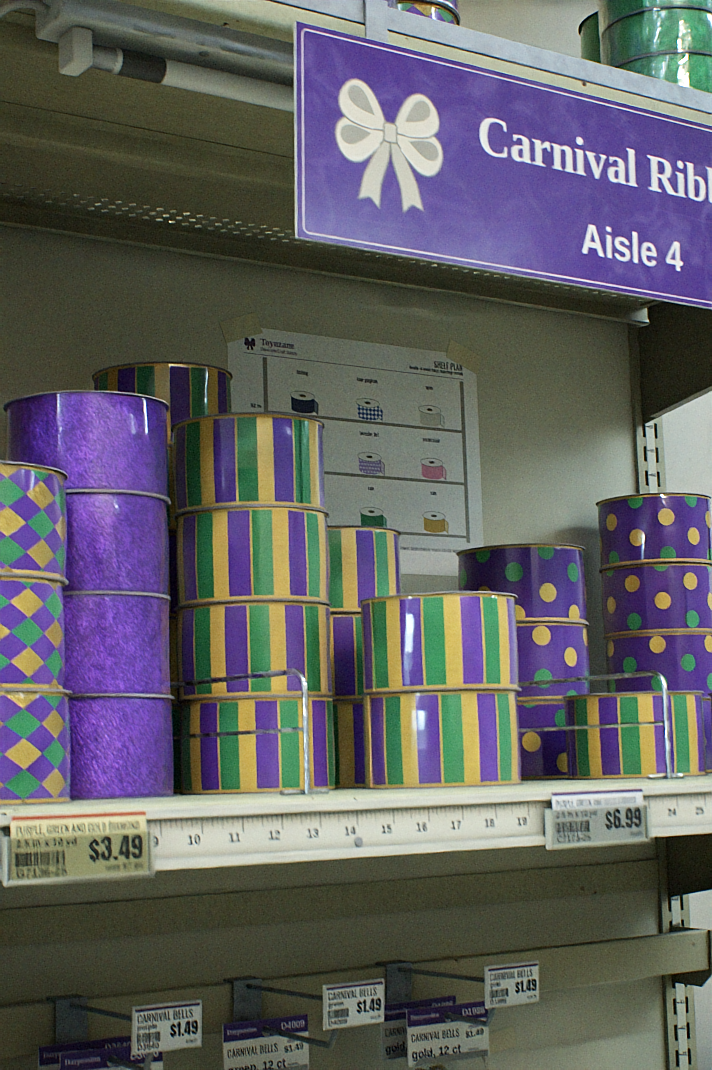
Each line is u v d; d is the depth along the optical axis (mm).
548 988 1589
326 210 1018
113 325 1489
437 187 1067
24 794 998
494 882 1637
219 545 1219
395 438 1642
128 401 1153
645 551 1659
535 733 1460
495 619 1205
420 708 1188
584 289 1759
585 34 1746
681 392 1775
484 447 1702
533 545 1482
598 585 1762
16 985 1364
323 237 1015
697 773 1357
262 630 1209
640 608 1657
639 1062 1712
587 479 1772
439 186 1068
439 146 1071
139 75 1069
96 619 1123
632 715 1343
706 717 1519
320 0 1036
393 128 1052
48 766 1013
